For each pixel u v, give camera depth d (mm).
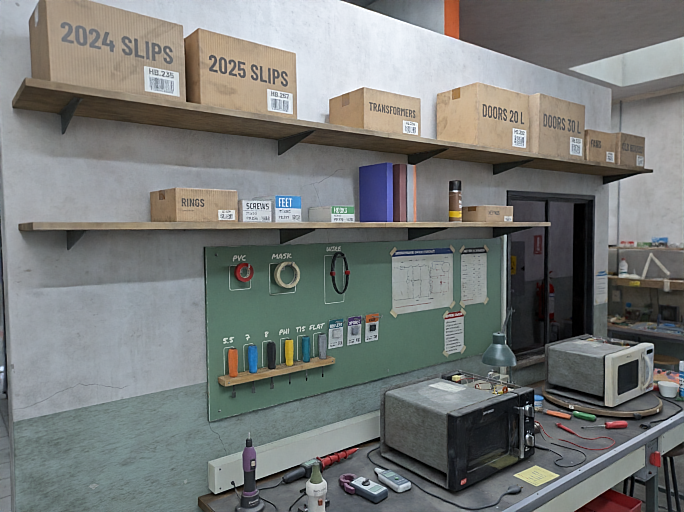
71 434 1569
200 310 1803
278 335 1982
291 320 2016
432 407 1902
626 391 2579
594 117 3446
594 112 3443
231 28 1841
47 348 1522
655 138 5334
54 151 1516
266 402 1960
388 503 1752
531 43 3849
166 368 1737
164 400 1737
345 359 2190
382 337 2318
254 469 1706
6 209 1450
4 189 1446
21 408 1488
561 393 2700
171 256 1734
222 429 1870
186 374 1780
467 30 3573
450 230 2602
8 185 1451
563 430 2369
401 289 2380
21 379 1485
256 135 1870
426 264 2478
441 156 2465
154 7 1677
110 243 1616
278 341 1983
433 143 2097
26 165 1475
